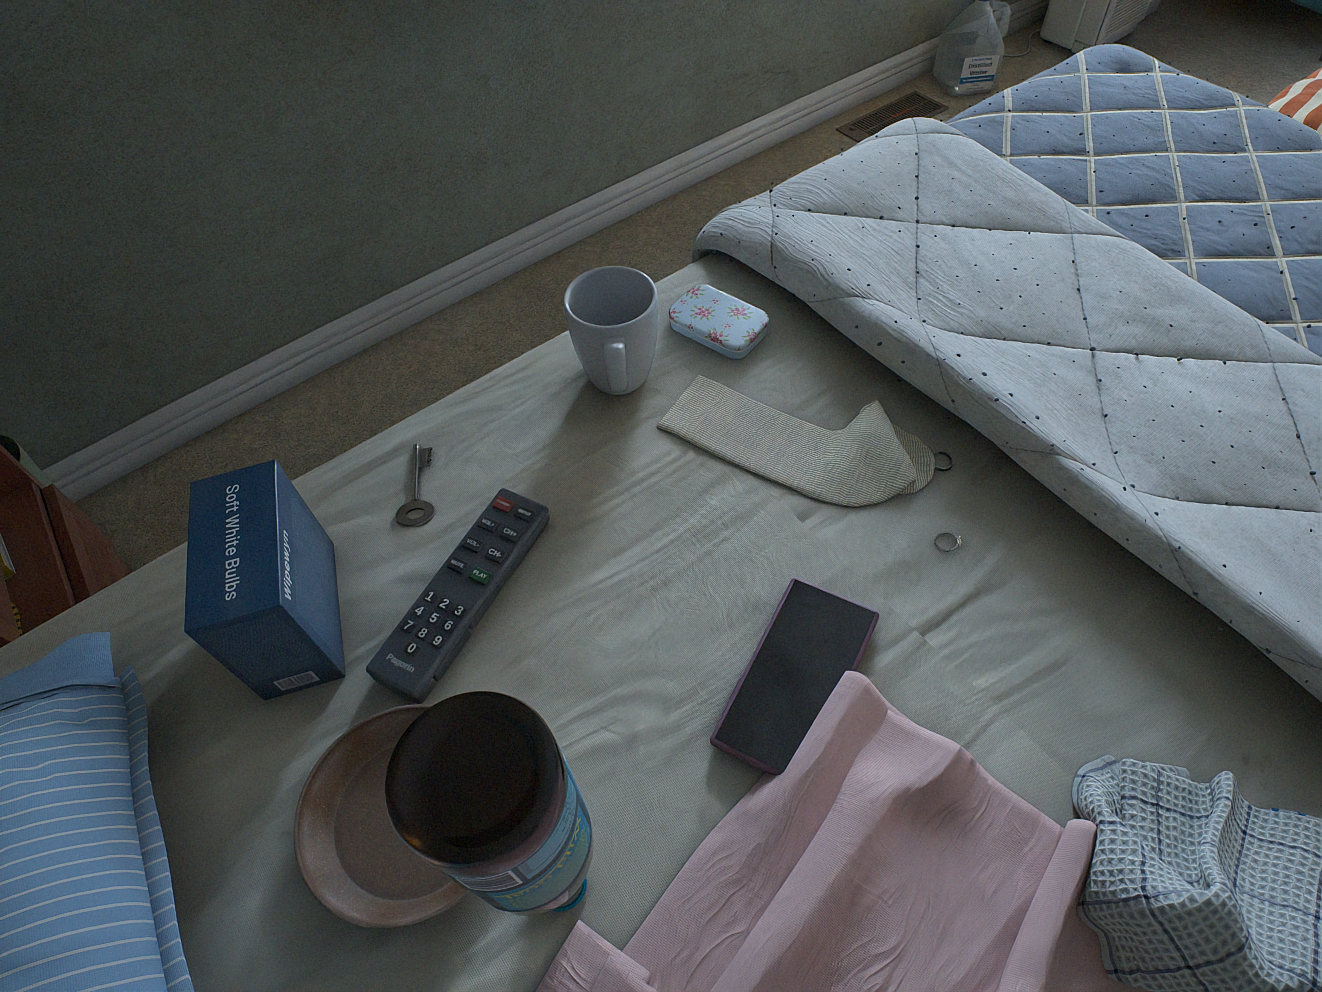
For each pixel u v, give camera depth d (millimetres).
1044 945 461
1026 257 830
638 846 537
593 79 1693
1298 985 418
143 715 557
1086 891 484
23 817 452
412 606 627
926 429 738
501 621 641
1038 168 948
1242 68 2341
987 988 473
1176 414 697
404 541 692
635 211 2000
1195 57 2385
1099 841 489
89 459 1514
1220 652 597
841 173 932
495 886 329
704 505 700
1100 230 848
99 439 1512
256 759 582
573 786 353
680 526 688
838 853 504
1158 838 507
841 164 947
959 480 703
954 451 722
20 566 1123
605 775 567
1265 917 458
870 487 695
